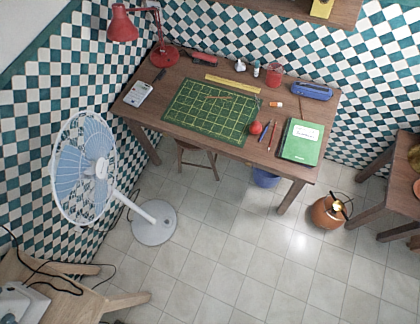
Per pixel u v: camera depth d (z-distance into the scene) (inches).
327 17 33.65
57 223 53.30
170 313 63.99
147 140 68.43
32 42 36.25
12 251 43.67
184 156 81.60
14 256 43.30
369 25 40.40
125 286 67.19
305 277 65.36
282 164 46.99
